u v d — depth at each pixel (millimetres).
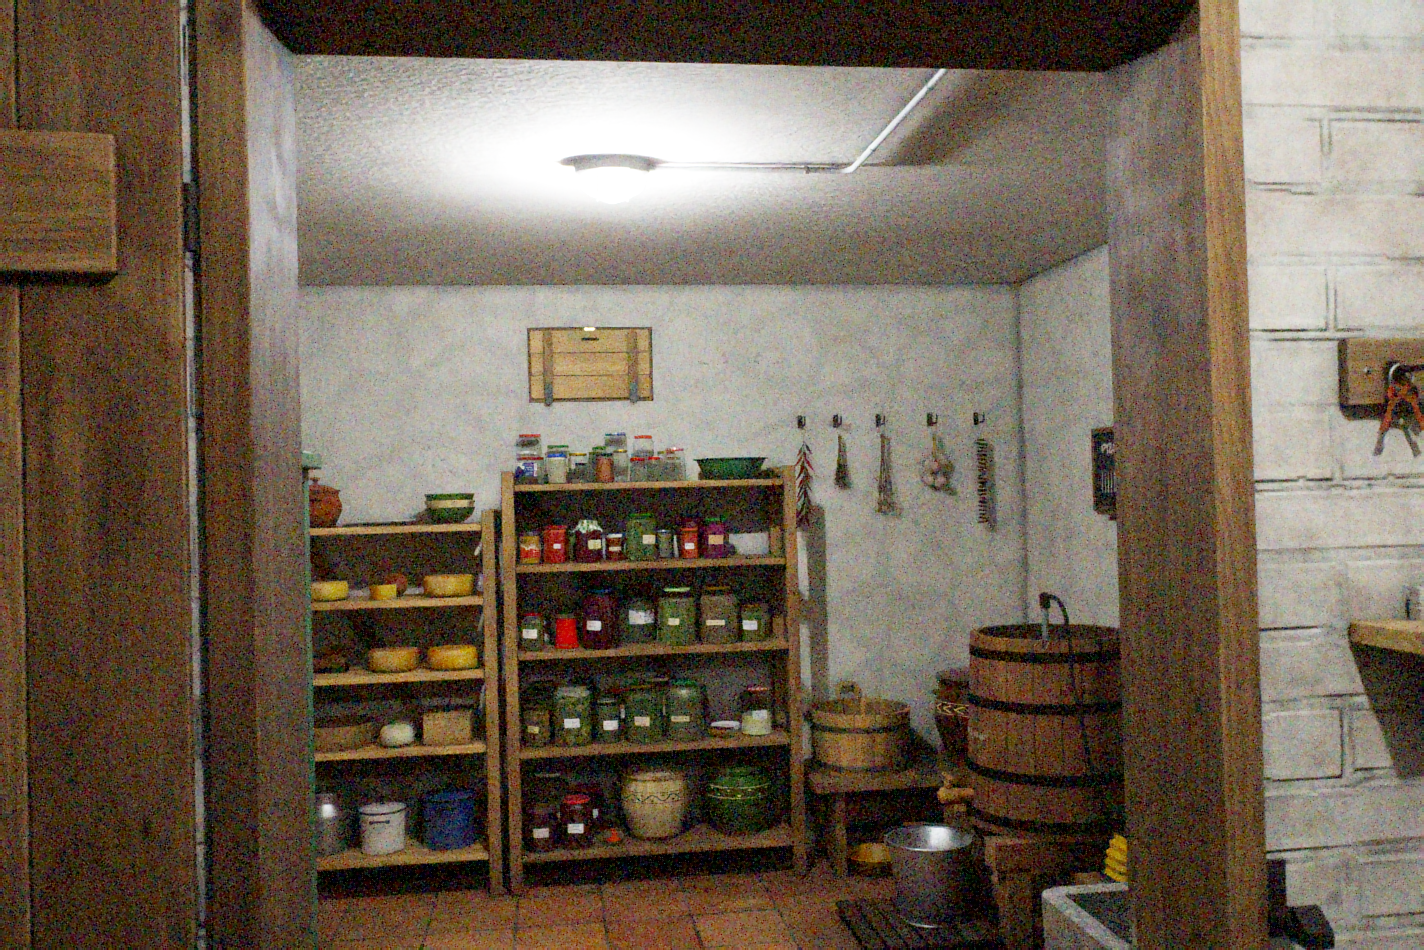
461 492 4798
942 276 4891
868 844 4729
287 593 1254
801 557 4973
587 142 2914
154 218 1056
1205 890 1287
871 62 1422
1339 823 1276
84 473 1037
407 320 4781
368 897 4456
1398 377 1271
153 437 1052
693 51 1372
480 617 4795
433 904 4362
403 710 4754
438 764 4764
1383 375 1271
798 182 3343
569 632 4564
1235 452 1254
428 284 4772
